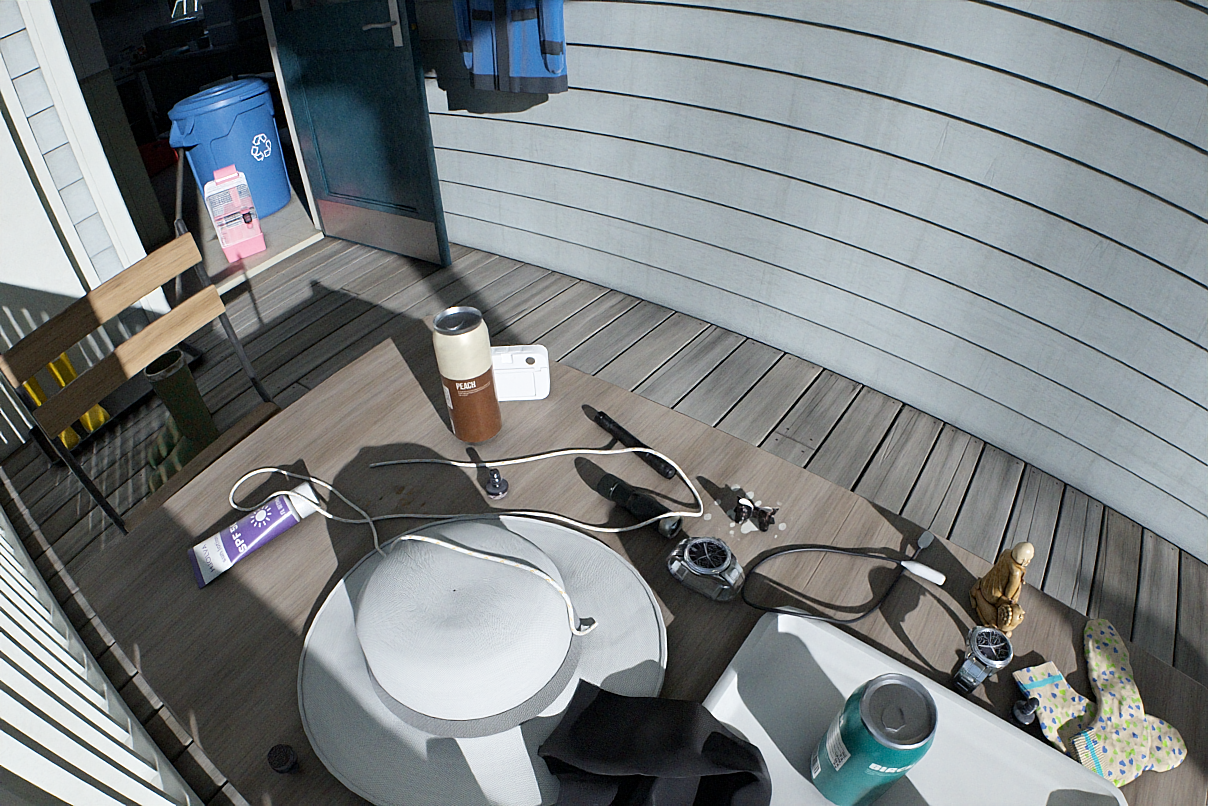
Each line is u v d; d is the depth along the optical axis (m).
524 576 0.486
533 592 0.476
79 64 1.939
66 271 1.695
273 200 2.918
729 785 0.470
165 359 1.512
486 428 0.691
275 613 0.576
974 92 1.194
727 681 0.514
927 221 1.515
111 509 0.964
